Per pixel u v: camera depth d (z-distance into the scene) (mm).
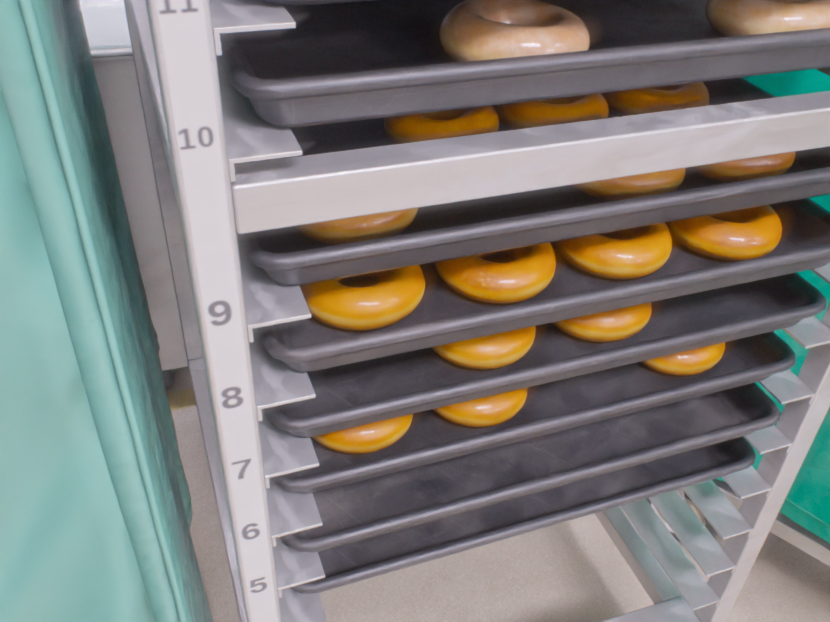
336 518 638
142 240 1194
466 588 1155
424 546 694
